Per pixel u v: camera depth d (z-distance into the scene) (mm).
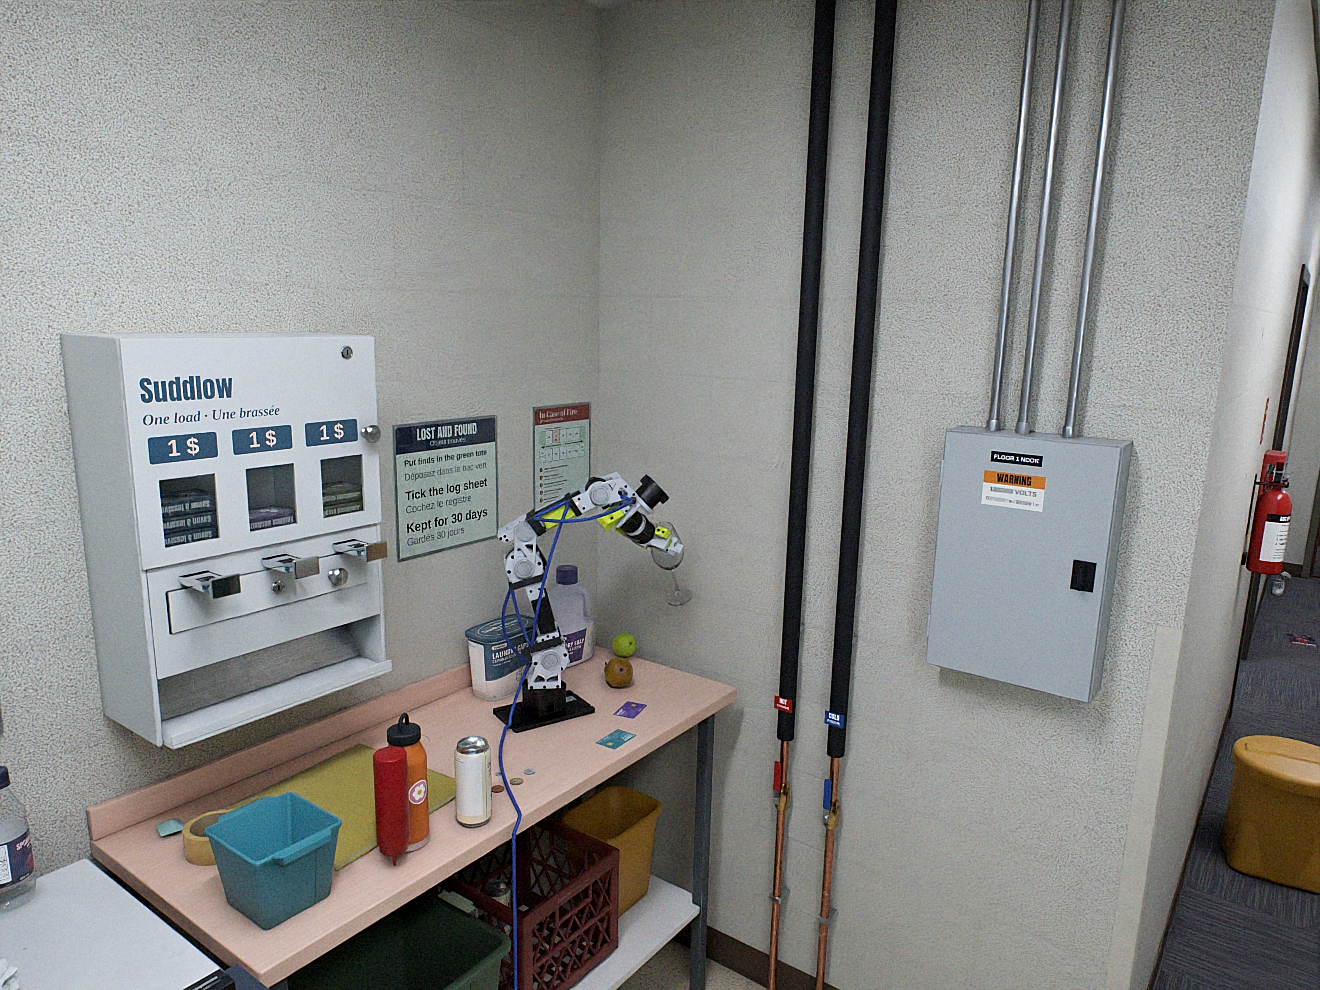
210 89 1598
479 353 2188
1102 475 1727
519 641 2232
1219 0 1592
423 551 2131
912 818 2192
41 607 1497
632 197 2392
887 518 2110
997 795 2057
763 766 2428
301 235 1775
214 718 1575
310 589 1669
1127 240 1733
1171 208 1683
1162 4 1642
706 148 2239
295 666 1766
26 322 1424
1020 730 2003
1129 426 1781
